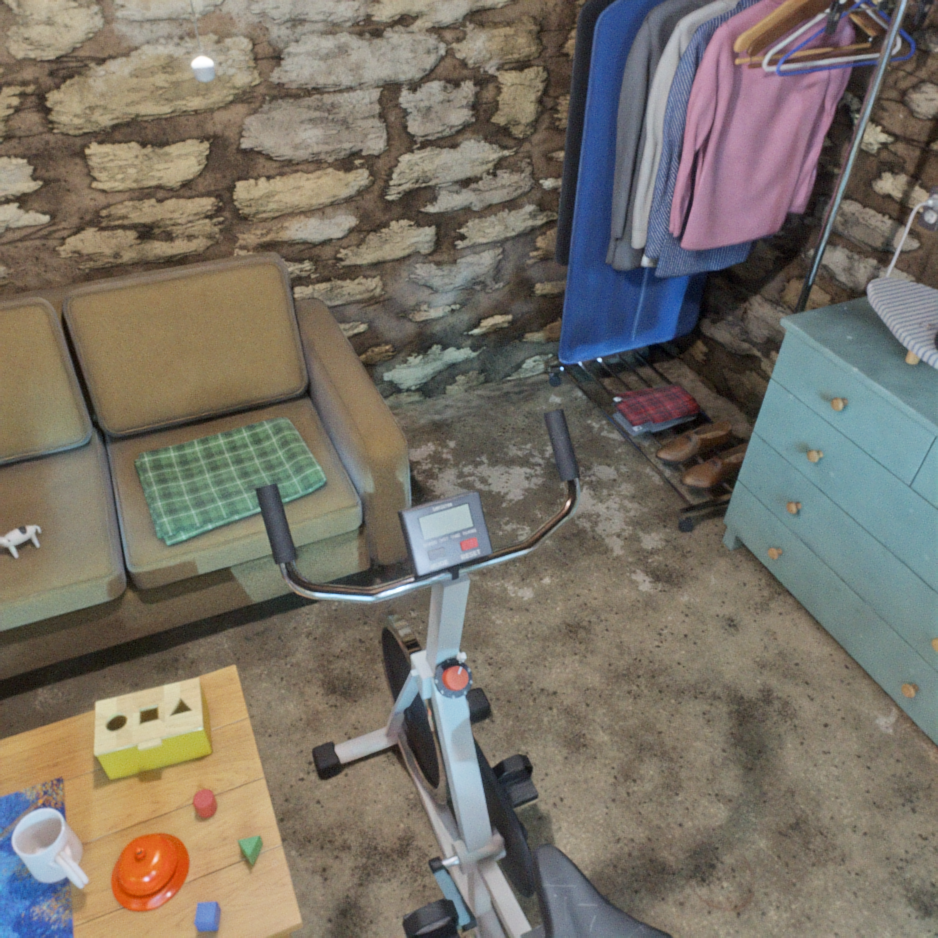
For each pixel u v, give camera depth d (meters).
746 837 1.891
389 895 1.789
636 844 1.877
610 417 2.971
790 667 2.250
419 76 2.380
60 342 2.140
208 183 2.355
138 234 2.369
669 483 2.698
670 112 2.107
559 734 2.089
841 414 1.975
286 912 1.334
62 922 1.319
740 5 1.997
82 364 2.177
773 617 2.382
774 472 2.255
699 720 2.123
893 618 1.988
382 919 1.751
